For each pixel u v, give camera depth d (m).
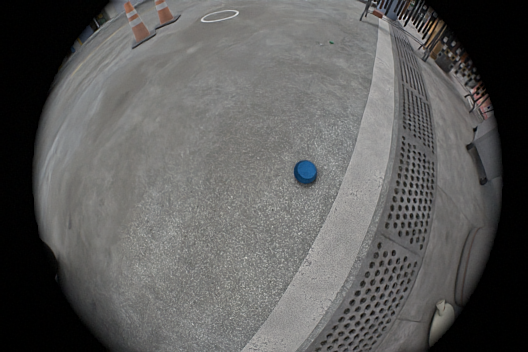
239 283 0.380
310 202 0.450
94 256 0.360
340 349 0.298
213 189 0.457
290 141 0.506
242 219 0.434
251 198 0.451
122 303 0.318
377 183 0.468
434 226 0.416
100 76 0.731
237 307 0.357
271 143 0.503
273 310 0.356
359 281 0.377
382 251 0.402
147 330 0.296
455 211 0.429
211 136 0.509
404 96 0.622
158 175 0.468
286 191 0.458
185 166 0.478
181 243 0.408
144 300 0.337
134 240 0.400
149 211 0.431
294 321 0.343
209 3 1.096
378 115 0.556
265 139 0.507
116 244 0.388
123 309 0.309
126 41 0.932
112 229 0.403
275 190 0.459
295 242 0.417
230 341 0.316
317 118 0.536
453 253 0.369
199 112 0.541
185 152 0.492
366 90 0.600
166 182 0.461
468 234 0.382
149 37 0.822
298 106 0.550
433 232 0.409
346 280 0.380
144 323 0.305
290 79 0.596
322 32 0.778
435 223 0.419
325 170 0.479
